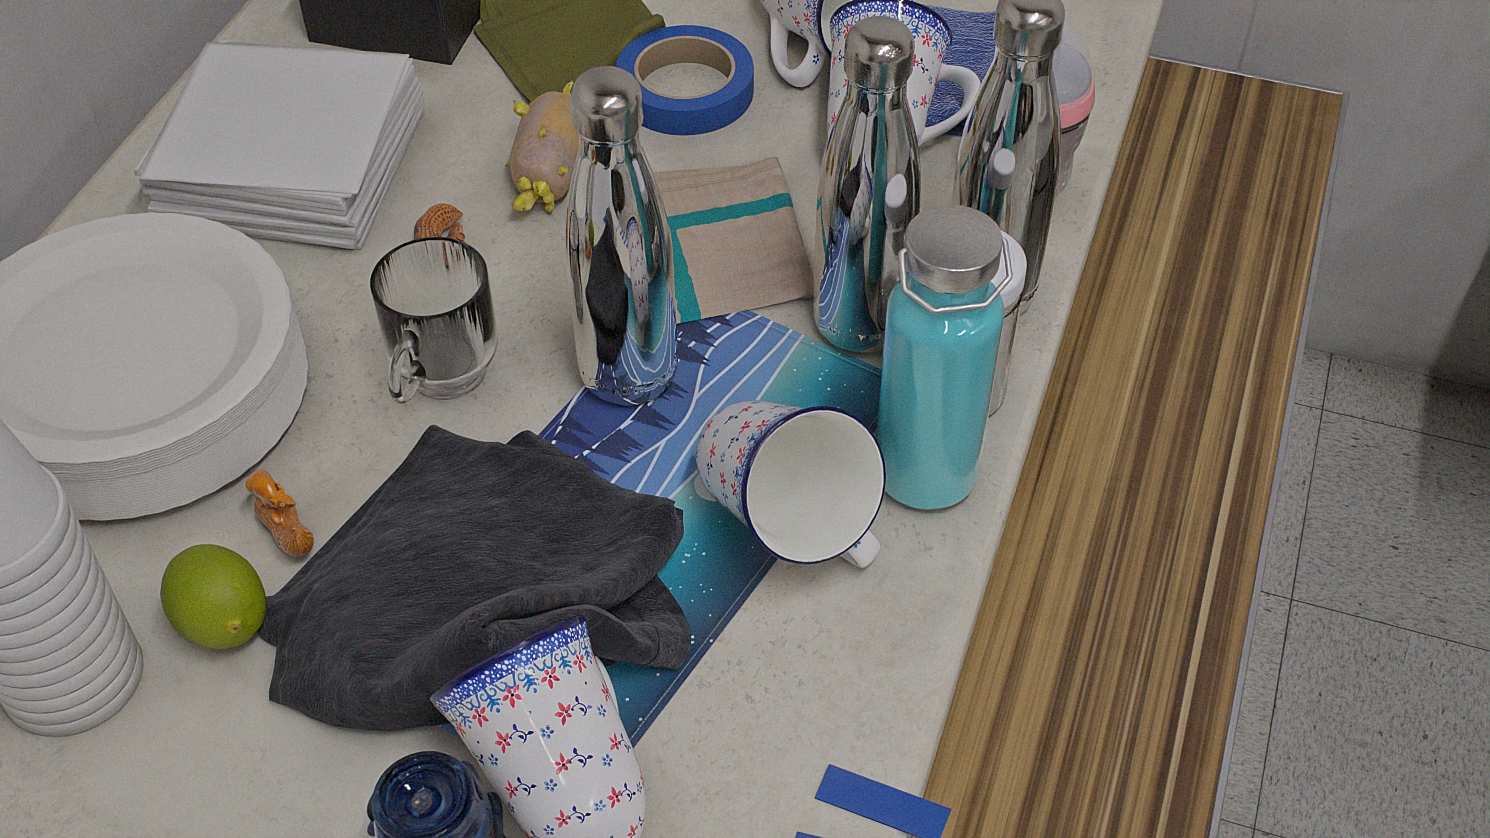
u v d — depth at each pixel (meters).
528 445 1.152
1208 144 1.822
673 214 1.309
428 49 1.432
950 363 1.009
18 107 1.468
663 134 1.378
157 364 1.140
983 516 1.123
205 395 1.111
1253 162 1.802
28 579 0.919
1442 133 1.933
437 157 1.363
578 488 1.115
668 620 1.059
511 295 1.261
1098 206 1.323
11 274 1.177
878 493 1.052
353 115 1.310
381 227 1.310
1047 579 1.457
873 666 1.049
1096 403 1.586
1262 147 1.818
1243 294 1.676
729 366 1.211
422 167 1.355
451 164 1.357
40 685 0.981
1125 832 1.303
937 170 1.347
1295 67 1.934
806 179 1.341
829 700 1.034
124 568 1.103
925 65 1.310
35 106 1.489
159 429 1.084
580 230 1.069
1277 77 1.951
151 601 1.086
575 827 0.918
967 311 0.995
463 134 1.381
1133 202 1.764
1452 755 1.838
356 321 1.245
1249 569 1.461
